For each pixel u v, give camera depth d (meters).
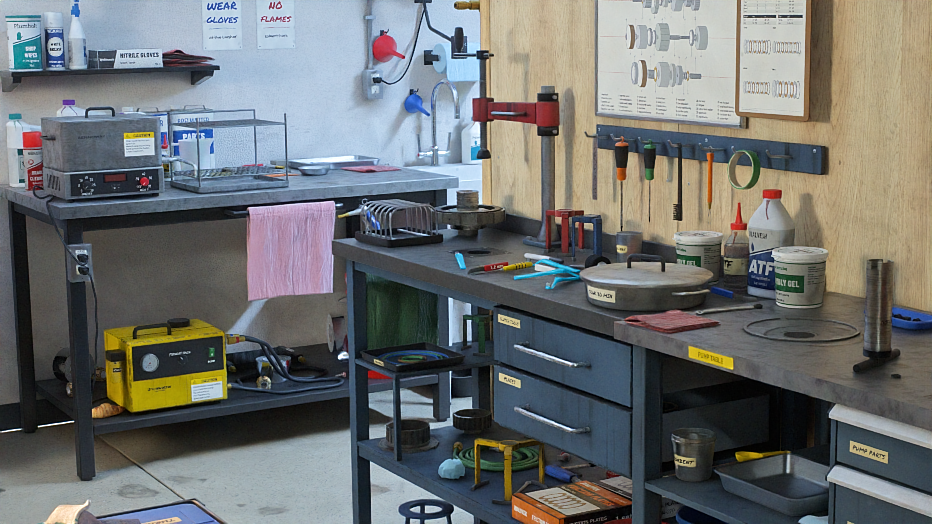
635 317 2.874
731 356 2.621
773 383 2.536
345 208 5.324
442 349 4.180
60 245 5.590
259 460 5.174
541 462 3.757
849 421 2.390
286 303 6.090
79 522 1.811
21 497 4.797
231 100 5.860
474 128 6.325
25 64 5.287
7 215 5.476
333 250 4.133
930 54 2.924
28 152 5.163
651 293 3.090
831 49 3.148
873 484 2.370
